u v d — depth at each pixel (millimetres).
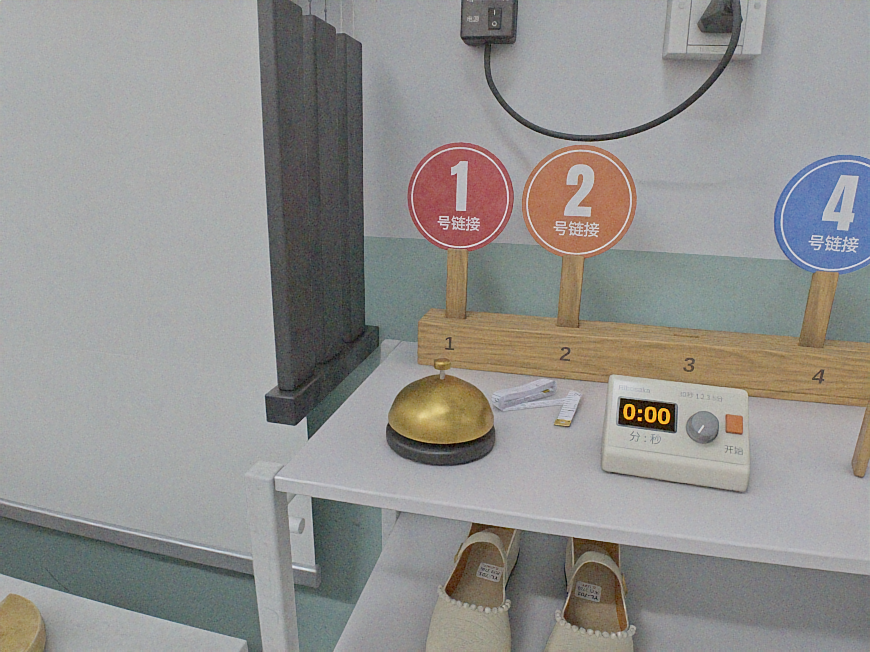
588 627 539
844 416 481
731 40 437
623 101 569
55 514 804
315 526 811
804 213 493
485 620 508
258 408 673
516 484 372
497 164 543
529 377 562
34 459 792
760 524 330
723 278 593
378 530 787
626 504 351
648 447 376
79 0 582
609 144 584
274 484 378
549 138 595
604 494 362
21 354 741
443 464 394
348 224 591
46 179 654
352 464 392
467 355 575
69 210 658
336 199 552
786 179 554
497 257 643
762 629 544
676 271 602
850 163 473
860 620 551
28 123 639
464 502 351
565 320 569
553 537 689
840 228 489
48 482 799
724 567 636
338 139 567
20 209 675
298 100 455
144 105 598
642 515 339
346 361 598
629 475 385
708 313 606
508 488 367
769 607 573
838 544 311
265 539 388
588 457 408
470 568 614
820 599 583
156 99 593
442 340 577
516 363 566
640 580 616
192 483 731
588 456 410
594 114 579
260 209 601
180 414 703
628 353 537
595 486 371
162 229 635
